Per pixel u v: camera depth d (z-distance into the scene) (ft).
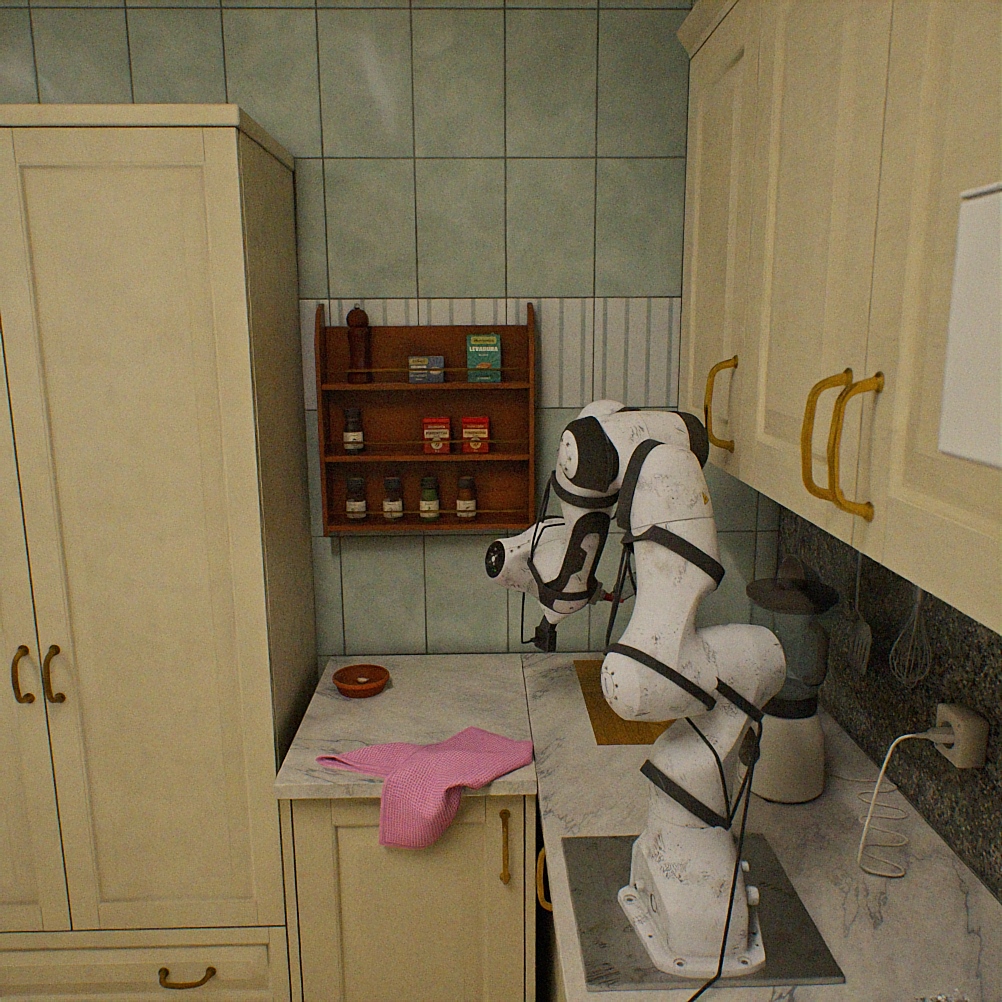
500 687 6.483
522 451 6.721
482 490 6.867
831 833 4.601
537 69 6.286
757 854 4.359
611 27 6.243
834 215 3.170
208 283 5.082
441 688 6.472
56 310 5.073
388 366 6.658
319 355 6.369
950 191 2.383
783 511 6.908
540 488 6.897
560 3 6.204
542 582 5.089
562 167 6.423
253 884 5.843
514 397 6.729
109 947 5.907
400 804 5.144
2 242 4.983
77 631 5.479
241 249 5.024
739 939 3.610
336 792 5.150
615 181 6.452
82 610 5.443
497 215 6.479
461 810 5.339
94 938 5.883
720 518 6.983
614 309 6.636
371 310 6.592
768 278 3.918
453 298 6.594
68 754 5.614
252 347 5.199
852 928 3.879
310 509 6.883
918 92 2.541
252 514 5.333
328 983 5.554
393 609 7.064
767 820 4.726
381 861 5.397
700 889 3.661
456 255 6.528
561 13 6.217
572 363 6.708
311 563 6.906
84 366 5.136
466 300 6.595
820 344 3.301
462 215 6.473
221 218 4.987
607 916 3.910
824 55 3.231
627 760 5.386
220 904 5.856
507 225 6.495
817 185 3.312
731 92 4.411
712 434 4.420
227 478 5.286
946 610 4.502
